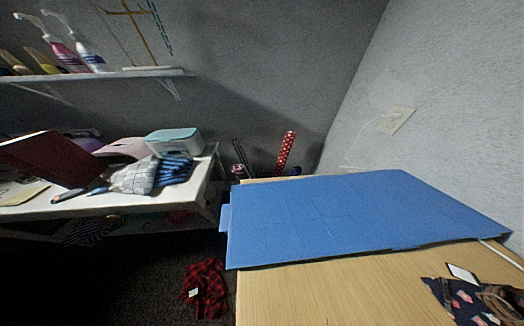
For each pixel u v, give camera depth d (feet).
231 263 0.724
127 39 1.395
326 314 0.594
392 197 1.051
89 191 1.342
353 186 1.174
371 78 1.585
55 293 2.144
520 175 0.761
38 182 1.501
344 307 0.610
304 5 1.299
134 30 1.348
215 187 3.020
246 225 0.912
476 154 0.902
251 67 1.664
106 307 1.988
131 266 2.423
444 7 0.970
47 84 1.642
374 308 0.604
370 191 1.115
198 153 1.864
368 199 1.046
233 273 2.280
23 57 1.446
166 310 1.939
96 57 1.289
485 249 0.785
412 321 0.569
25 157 1.053
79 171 1.387
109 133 2.250
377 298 0.631
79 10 1.226
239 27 1.385
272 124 2.341
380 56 1.455
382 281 0.682
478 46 0.849
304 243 0.796
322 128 2.489
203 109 2.041
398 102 1.331
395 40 1.298
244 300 0.641
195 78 1.714
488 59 0.820
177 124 2.209
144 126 2.195
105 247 2.723
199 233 2.900
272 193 1.151
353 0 1.297
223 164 3.103
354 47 1.582
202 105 1.992
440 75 1.027
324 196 1.094
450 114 0.998
